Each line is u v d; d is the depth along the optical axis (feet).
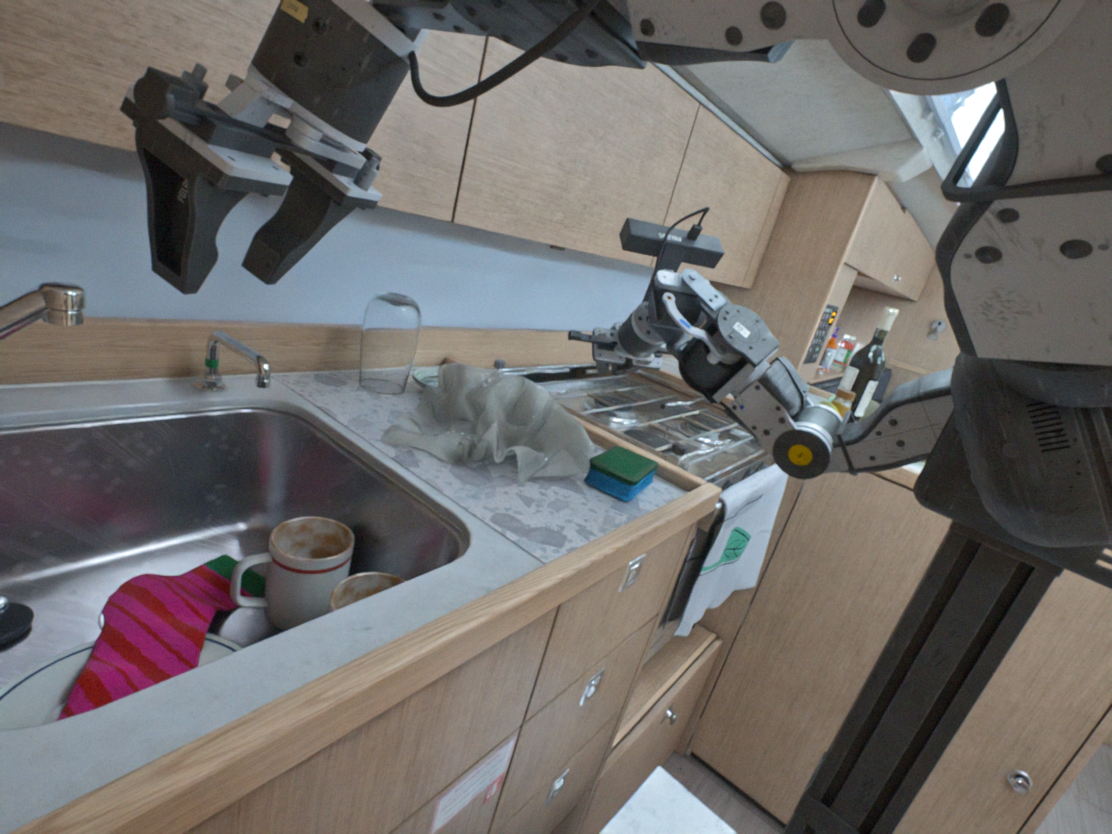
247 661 1.123
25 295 1.361
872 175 5.301
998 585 1.258
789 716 4.309
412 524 1.933
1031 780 3.461
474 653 1.336
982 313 0.676
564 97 2.926
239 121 0.758
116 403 1.950
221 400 2.199
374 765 1.287
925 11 0.457
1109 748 6.561
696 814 2.666
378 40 0.800
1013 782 3.459
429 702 1.364
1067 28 0.420
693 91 4.005
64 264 2.124
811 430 1.934
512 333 3.731
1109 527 0.770
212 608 1.870
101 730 0.930
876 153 5.049
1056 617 3.307
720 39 0.562
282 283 2.780
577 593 1.808
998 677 3.504
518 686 1.739
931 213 7.563
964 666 1.338
